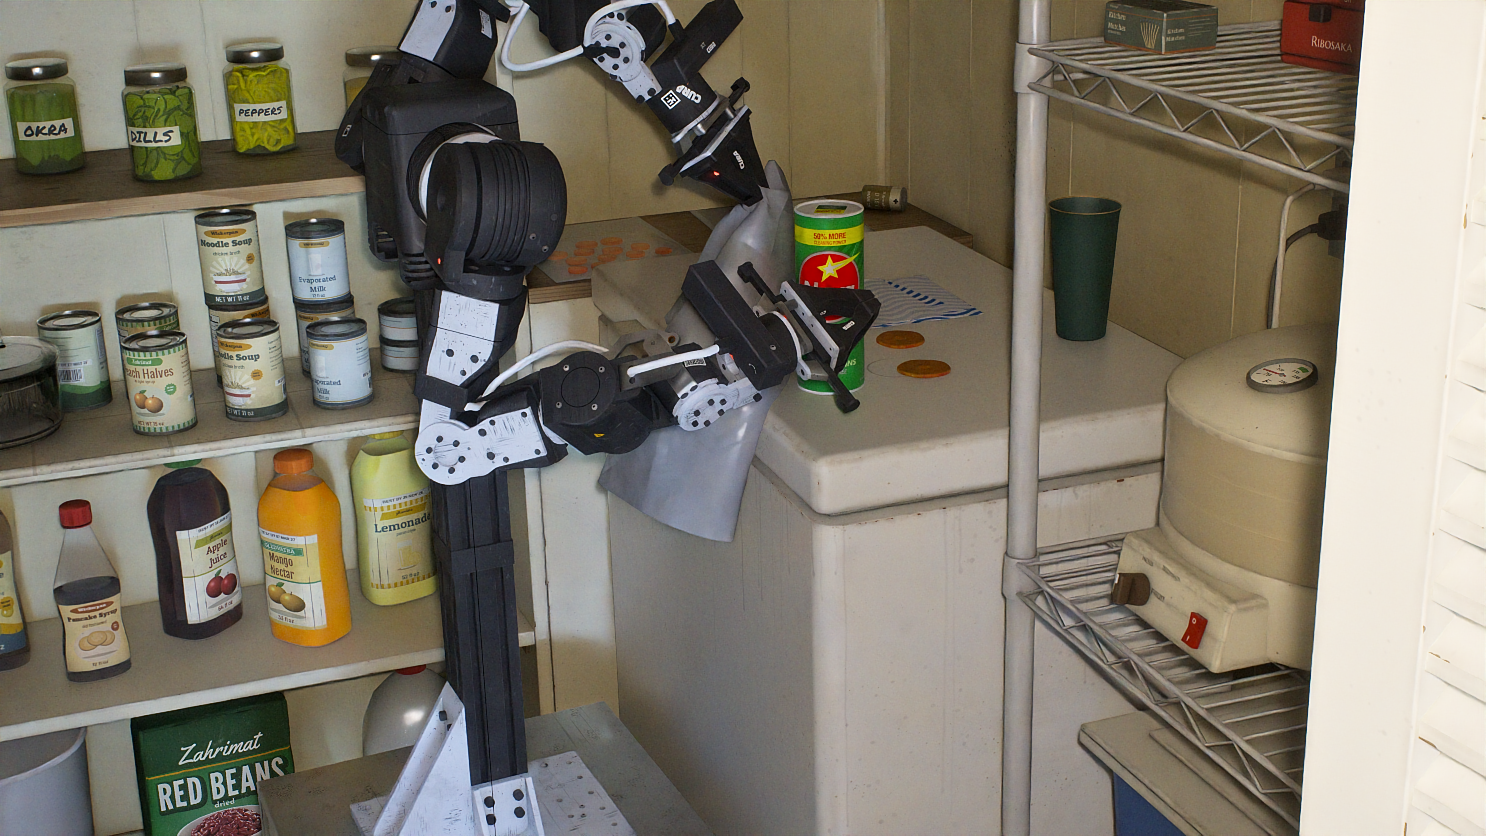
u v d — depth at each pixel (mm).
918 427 1788
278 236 2569
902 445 1749
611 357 1661
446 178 1605
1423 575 650
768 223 1832
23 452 2286
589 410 1632
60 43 2406
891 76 2779
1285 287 1947
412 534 2589
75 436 2334
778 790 1956
